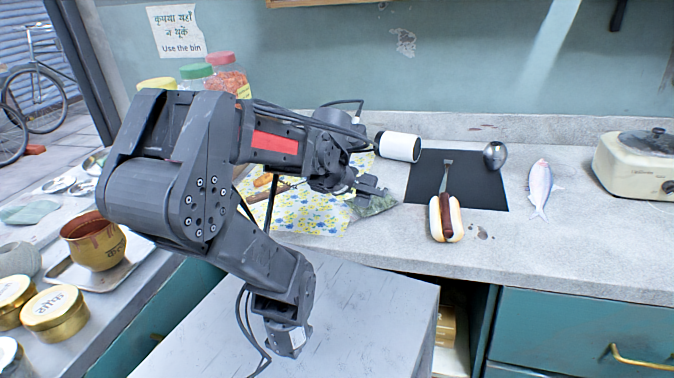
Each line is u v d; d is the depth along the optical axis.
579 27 0.963
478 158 1.057
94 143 3.732
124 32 1.334
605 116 1.024
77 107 4.909
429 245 0.760
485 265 0.699
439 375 0.932
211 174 0.283
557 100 1.065
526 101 1.089
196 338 0.571
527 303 0.711
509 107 1.110
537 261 0.697
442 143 1.163
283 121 1.303
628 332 0.682
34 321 0.590
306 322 0.532
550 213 0.818
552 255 0.707
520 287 0.700
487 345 0.854
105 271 0.766
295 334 0.513
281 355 0.531
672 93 0.980
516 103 1.099
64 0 1.282
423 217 0.842
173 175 0.267
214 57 1.125
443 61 1.094
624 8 0.904
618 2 0.906
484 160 0.980
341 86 1.218
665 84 0.974
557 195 0.875
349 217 0.863
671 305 0.629
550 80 1.044
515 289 0.702
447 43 1.067
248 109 0.329
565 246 0.726
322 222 0.855
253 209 0.923
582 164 0.987
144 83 0.911
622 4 0.901
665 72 0.961
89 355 0.618
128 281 0.737
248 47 1.236
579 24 0.959
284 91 1.283
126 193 0.272
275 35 1.191
